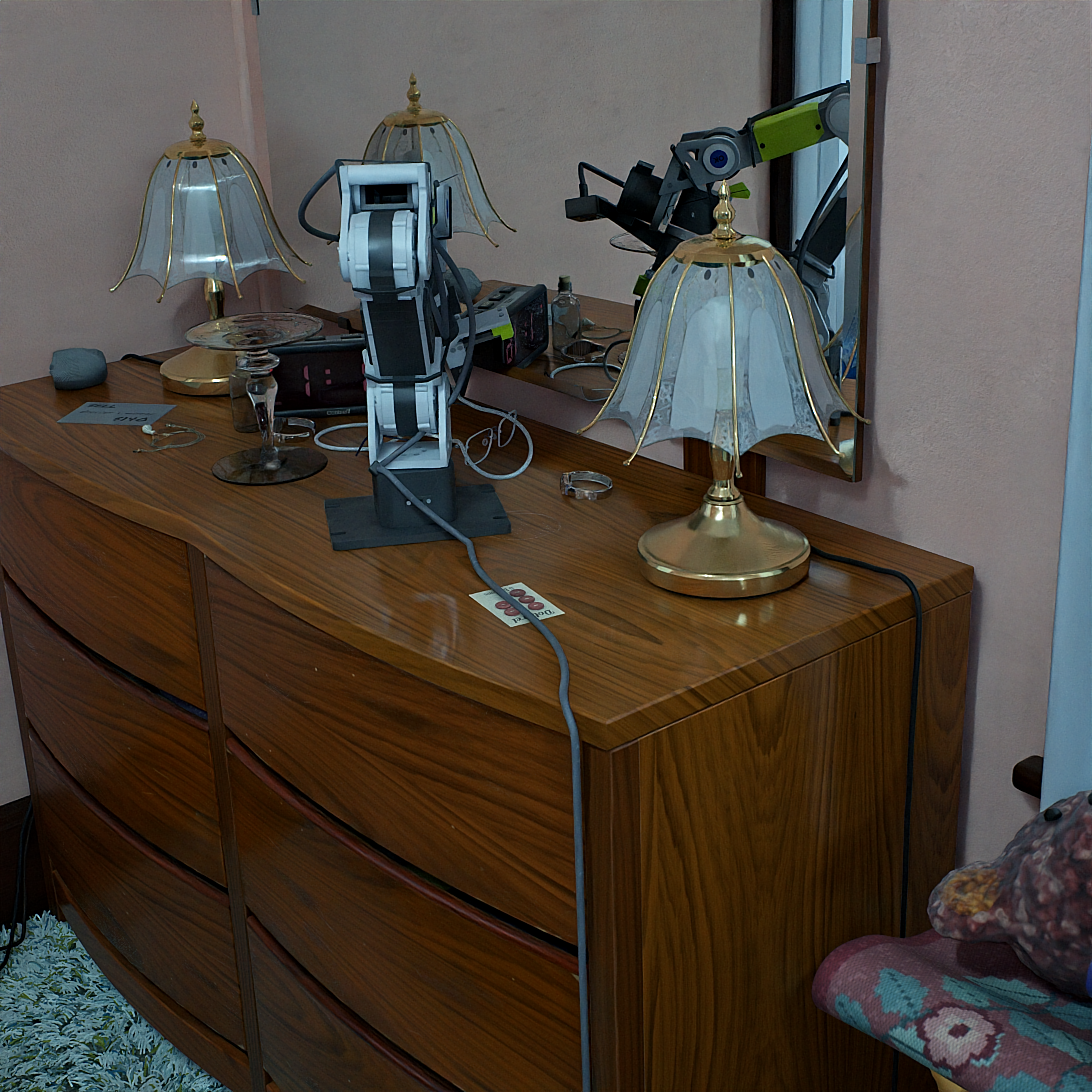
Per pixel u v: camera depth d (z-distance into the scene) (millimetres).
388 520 1739
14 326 2336
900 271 1632
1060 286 1500
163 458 2006
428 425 1721
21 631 2317
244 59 2437
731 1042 1577
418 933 1631
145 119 2377
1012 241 1526
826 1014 1665
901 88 1576
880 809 1632
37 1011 2371
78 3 2274
